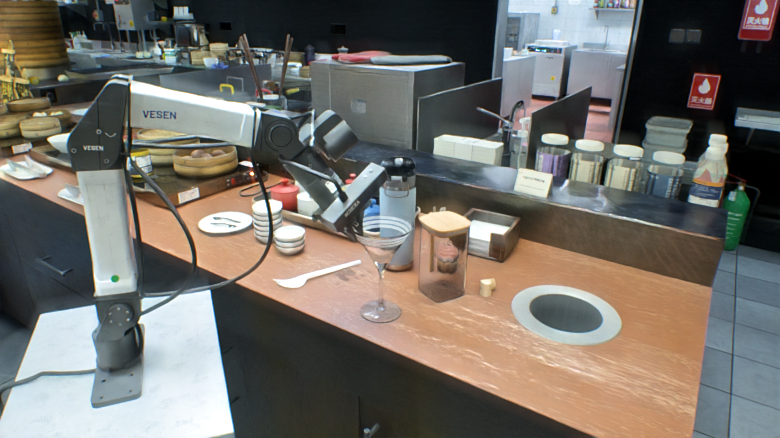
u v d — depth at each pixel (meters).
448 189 1.428
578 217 1.243
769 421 1.865
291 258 1.219
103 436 0.685
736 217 3.148
